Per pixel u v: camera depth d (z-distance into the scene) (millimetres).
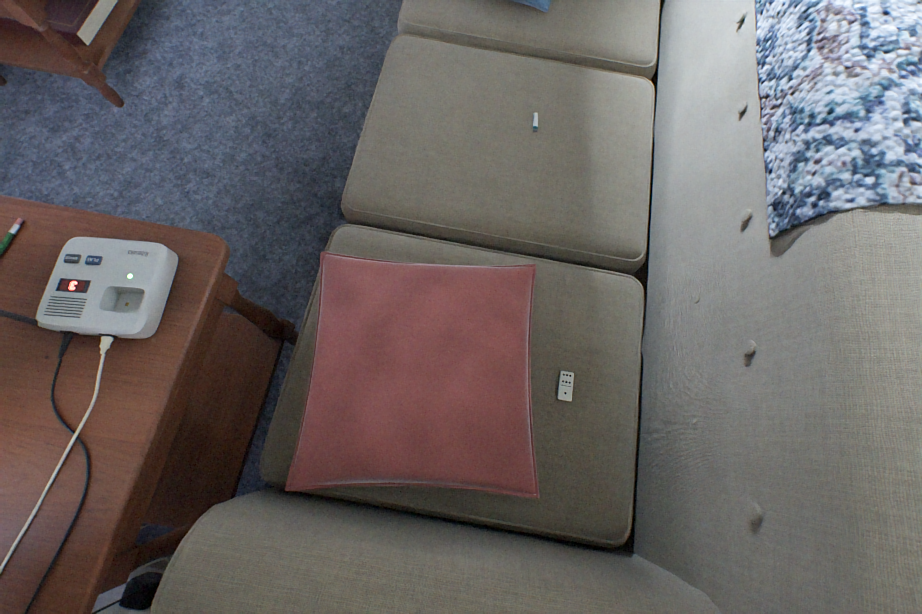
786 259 596
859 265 511
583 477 732
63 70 1278
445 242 866
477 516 717
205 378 1003
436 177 894
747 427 600
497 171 911
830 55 614
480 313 707
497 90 976
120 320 596
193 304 645
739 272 684
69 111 1384
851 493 454
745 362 637
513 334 709
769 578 518
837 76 597
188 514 915
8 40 1300
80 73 1260
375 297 700
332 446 645
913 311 475
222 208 1310
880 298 491
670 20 1124
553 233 876
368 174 892
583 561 649
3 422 581
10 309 627
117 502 559
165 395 604
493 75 988
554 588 562
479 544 636
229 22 1533
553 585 565
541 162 925
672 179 928
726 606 565
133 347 621
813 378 520
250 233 1290
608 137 952
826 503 473
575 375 785
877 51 586
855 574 432
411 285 714
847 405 479
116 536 554
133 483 569
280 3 1574
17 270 645
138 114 1395
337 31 1549
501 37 1039
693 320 763
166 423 673
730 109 803
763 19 752
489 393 658
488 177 904
